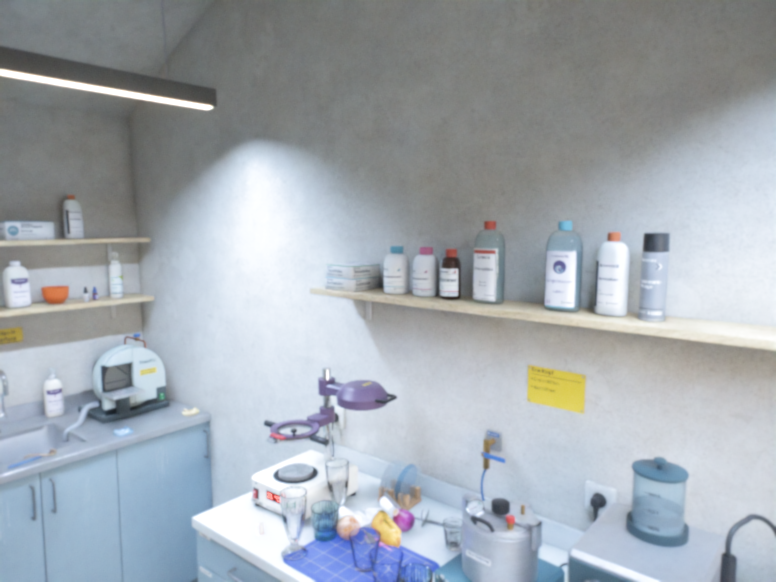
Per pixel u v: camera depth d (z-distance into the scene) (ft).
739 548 4.650
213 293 9.002
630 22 4.761
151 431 8.645
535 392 5.620
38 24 7.734
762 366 4.415
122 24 8.168
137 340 9.797
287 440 6.056
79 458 7.909
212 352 9.186
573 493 5.490
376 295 6.052
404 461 6.813
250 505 6.408
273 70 7.584
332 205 7.147
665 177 4.703
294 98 7.386
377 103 6.527
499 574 4.607
